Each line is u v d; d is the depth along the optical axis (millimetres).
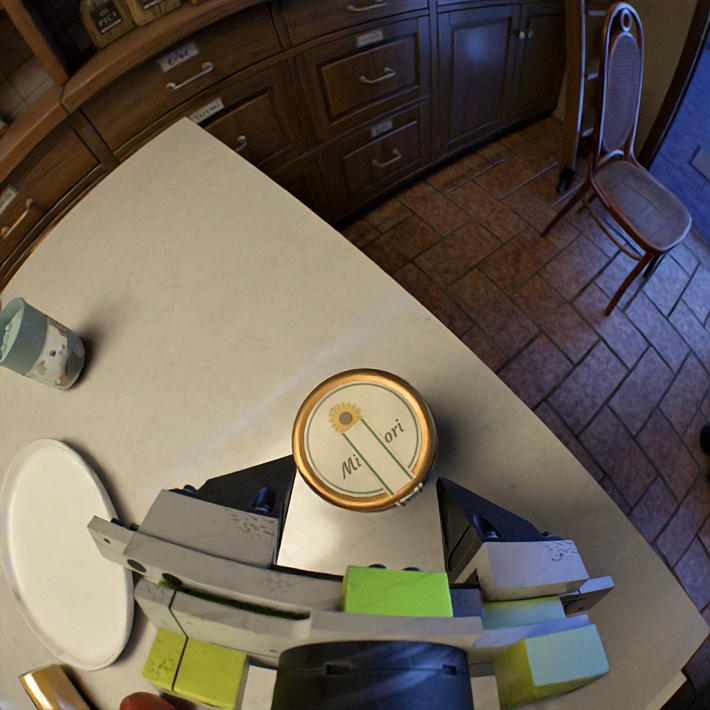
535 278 1081
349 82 735
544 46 914
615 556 199
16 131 394
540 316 1033
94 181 545
